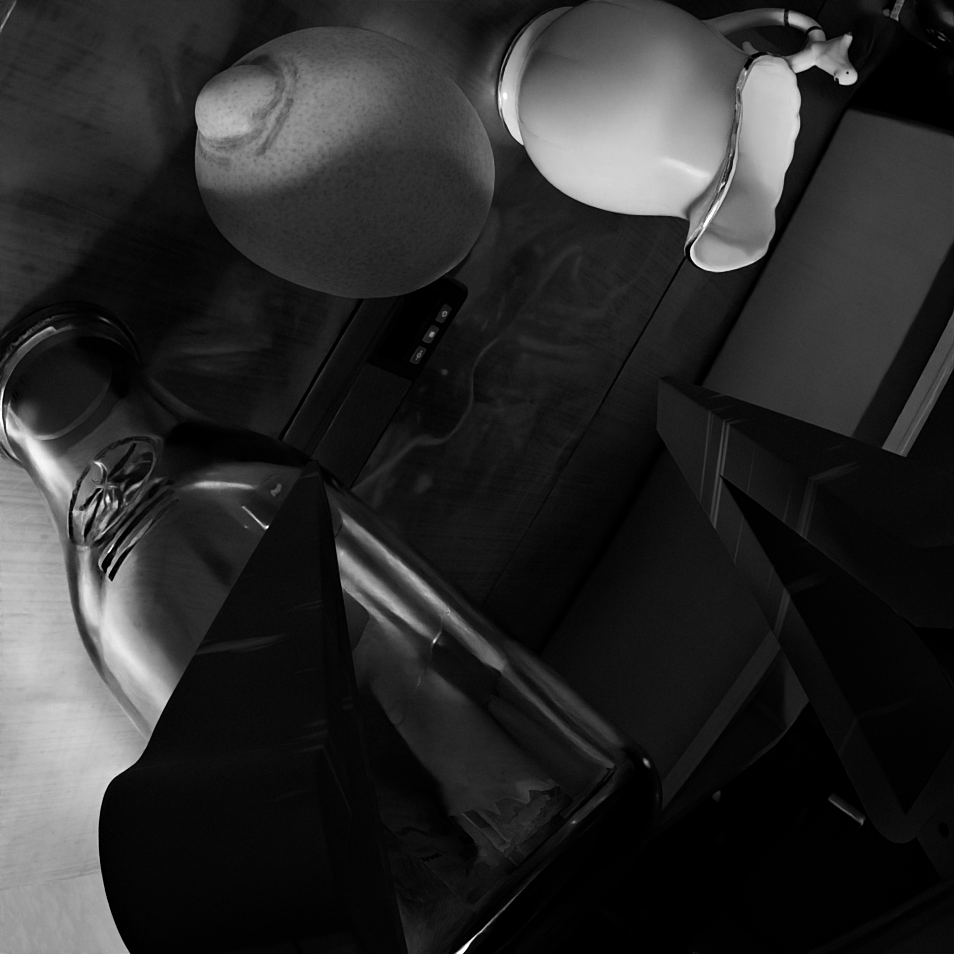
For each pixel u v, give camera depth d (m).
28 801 0.326
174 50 0.212
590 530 0.581
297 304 0.301
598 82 0.266
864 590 0.120
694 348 0.548
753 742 0.777
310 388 0.328
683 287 0.494
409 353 0.330
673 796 0.531
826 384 0.518
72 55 0.191
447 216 0.225
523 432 0.455
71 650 0.305
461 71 0.291
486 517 0.474
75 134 0.205
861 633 0.116
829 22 0.452
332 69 0.193
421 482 0.414
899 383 0.486
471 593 0.510
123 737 0.353
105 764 0.353
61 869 0.366
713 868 2.544
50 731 0.317
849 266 0.514
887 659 0.114
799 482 0.109
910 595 0.093
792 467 0.109
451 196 0.222
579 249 0.402
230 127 0.194
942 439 0.775
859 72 0.516
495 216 0.349
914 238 0.486
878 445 0.492
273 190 0.201
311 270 0.223
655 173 0.275
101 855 0.061
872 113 0.509
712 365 0.573
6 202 0.201
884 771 0.105
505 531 0.498
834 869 3.833
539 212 0.367
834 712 0.114
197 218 0.251
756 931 4.000
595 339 0.456
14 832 0.328
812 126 0.506
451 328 0.369
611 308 0.450
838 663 0.113
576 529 0.564
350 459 0.339
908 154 0.491
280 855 0.062
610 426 0.521
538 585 0.570
